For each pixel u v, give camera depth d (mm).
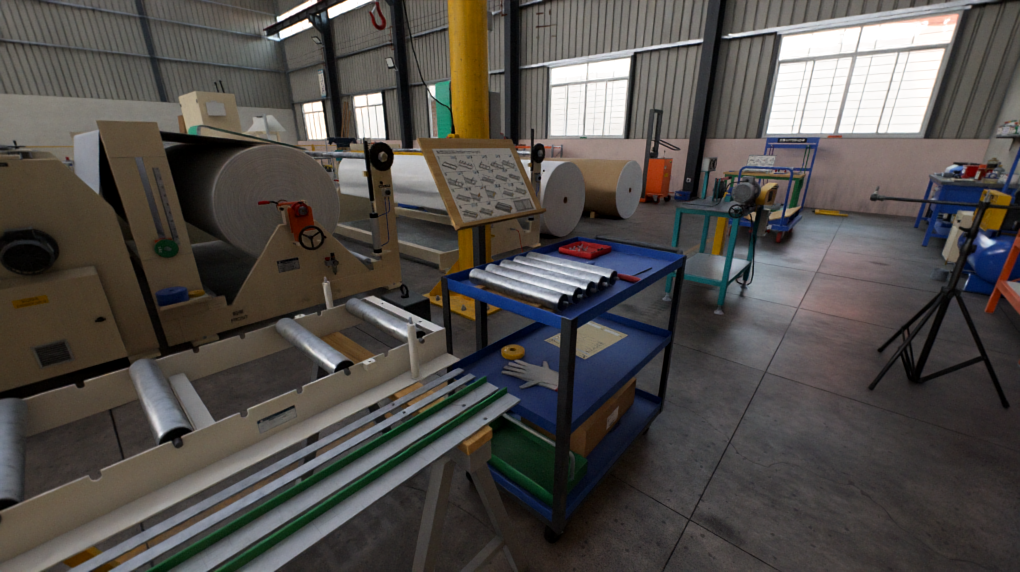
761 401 2048
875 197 2176
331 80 19608
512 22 12067
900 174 7489
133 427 1833
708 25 8584
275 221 3024
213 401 2025
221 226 2772
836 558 1264
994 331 2831
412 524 1377
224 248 4978
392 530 1355
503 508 1039
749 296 3475
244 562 539
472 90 2759
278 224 3044
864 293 3558
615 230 6122
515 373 1385
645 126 10571
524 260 1374
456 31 2650
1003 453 1697
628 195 6958
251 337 1049
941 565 1240
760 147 8858
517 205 1640
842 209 8188
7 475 572
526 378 1357
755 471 1606
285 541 572
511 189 1647
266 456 731
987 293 3522
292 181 3050
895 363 2409
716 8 8410
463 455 794
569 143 12018
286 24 20270
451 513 1419
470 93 2763
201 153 3303
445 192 1406
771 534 1344
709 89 9214
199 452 694
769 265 4378
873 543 1312
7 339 1823
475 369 1424
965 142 6850
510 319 2997
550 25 11649
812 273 4111
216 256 4624
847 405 2017
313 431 796
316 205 3225
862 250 5033
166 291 2353
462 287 1213
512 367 1421
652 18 9792
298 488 649
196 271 2523
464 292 1213
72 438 1760
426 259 4278
